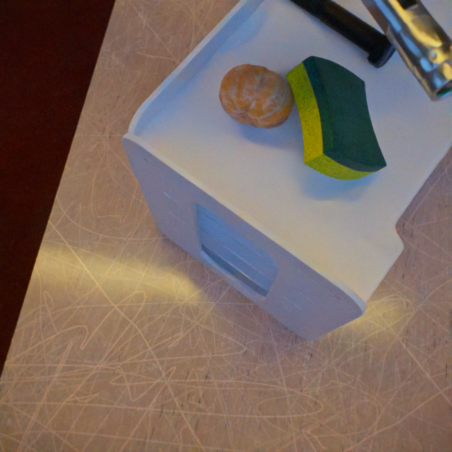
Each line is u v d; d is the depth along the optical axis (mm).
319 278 368
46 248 649
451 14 460
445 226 662
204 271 641
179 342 613
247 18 457
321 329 502
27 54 1824
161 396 593
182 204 456
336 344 613
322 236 392
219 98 401
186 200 435
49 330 616
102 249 649
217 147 416
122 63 739
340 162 358
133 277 638
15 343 611
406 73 440
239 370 603
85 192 674
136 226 659
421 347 613
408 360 608
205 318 622
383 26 278
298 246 389
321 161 358
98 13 1884
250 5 446
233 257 560
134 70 736
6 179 1668
